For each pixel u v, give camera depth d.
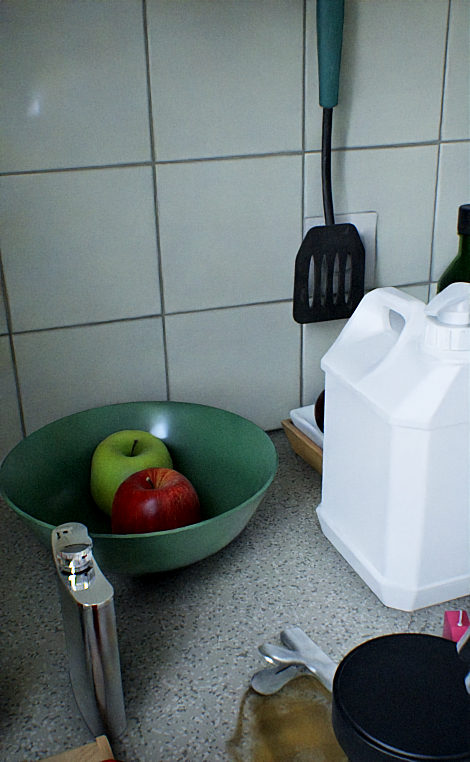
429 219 0.916
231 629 0.658
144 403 0.835
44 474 0.775
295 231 0.875
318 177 0.860
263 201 0.852
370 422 0.647
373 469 0.655
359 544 0.700
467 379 0.600
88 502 0.793
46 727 0.572
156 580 0.716
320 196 0.868
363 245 0.893
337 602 0.685
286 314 0.908
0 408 0.852
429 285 0.951
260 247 0.870
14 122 0.754
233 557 0.744
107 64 0.759
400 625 0.658
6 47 0.729
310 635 0.650
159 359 0.884
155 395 0.898
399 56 0.837
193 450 0.826
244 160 0.830
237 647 0.639
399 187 0.891
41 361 0.846
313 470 0.879
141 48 0.762
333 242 0.833
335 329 0.933
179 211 0.830
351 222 0.879
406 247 0.921
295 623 0.663
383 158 0.873
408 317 0.650
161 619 0.671
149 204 0.819
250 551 0.751
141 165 0.805
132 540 0.628
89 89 0.762
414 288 0.943
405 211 0.904
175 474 0.709
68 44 0.743
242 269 0.873
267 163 0.838
